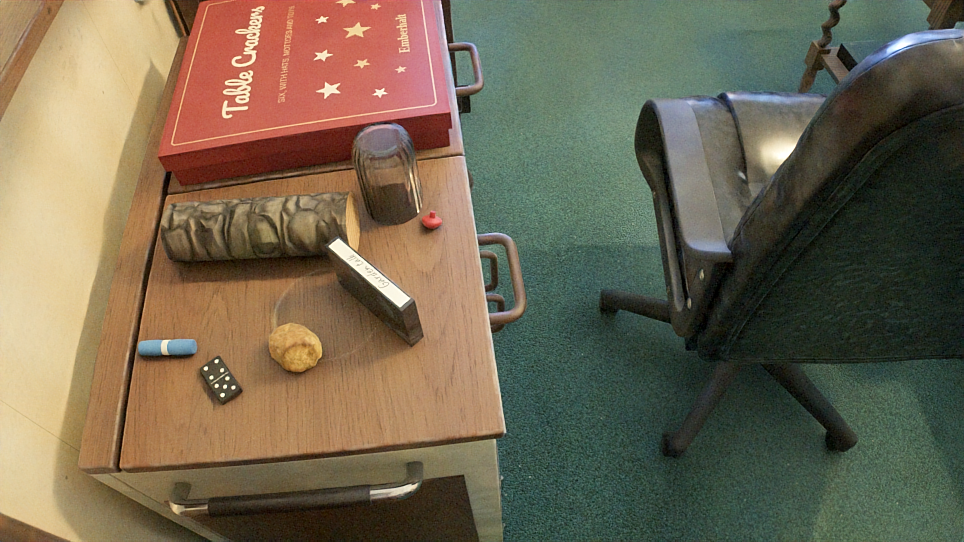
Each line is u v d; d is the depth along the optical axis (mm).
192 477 602
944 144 405
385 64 782
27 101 637
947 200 476
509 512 1235
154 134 821
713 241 749
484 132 1833
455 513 804
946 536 1135
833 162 469
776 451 1273
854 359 846
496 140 1813
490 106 1895
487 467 663
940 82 373
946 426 1270
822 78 1939
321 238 646
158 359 626
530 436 1324
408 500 727
